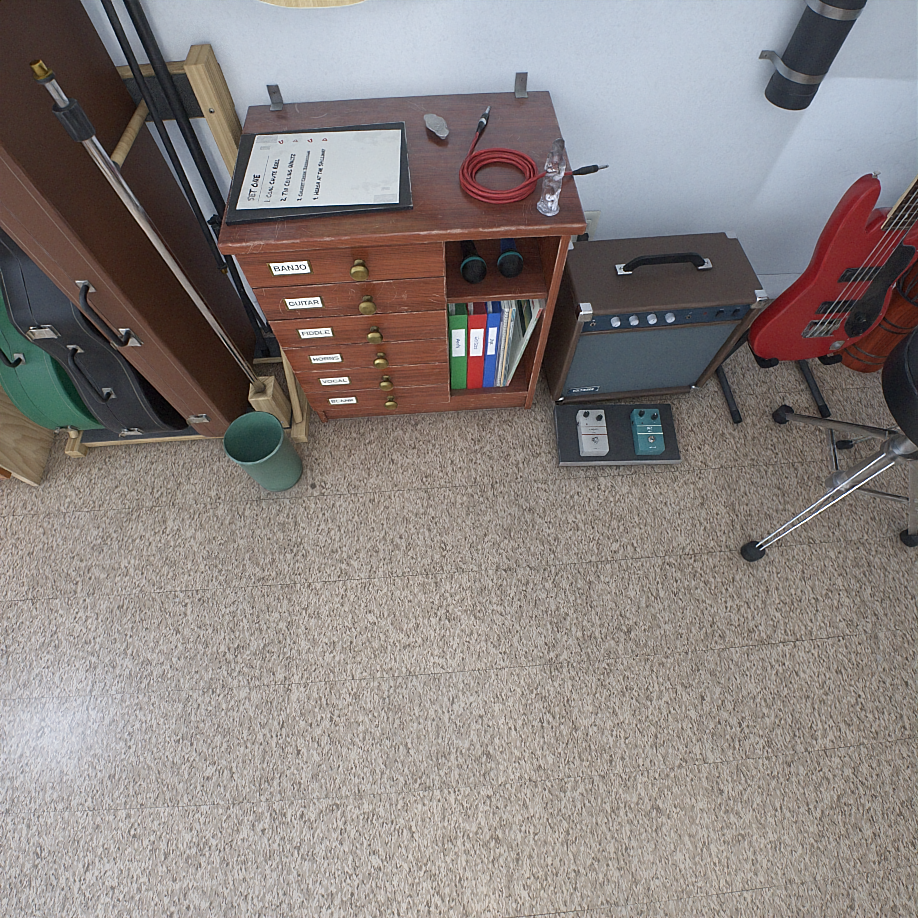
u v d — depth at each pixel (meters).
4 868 0.967
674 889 0.957
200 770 1.051
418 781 1.043
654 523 1.292
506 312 1.098
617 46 0.952
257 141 0.931
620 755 1.063
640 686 1.123
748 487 1.335
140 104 0.908
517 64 0.972
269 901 0.951
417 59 0.951
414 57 0.948
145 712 1.100
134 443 1.391
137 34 0.872
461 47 0.938
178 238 1.066
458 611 1.198
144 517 1.303
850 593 1.209
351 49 0.927
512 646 1.162
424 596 1.213
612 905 0.947
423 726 1.090
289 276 0.909
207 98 0.902
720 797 1.026
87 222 0.777
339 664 1.146
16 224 0.717
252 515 1.305
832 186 1.267
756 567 1.240
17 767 1.048
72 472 1.361
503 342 1.199
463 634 1.175
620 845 0.991
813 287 1.135
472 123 0.964
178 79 0.907
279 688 1.123
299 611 1.198
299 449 1.390
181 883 0.962
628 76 1.004
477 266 1.008
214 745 1.072
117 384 1.110
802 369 1.491
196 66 0.853
